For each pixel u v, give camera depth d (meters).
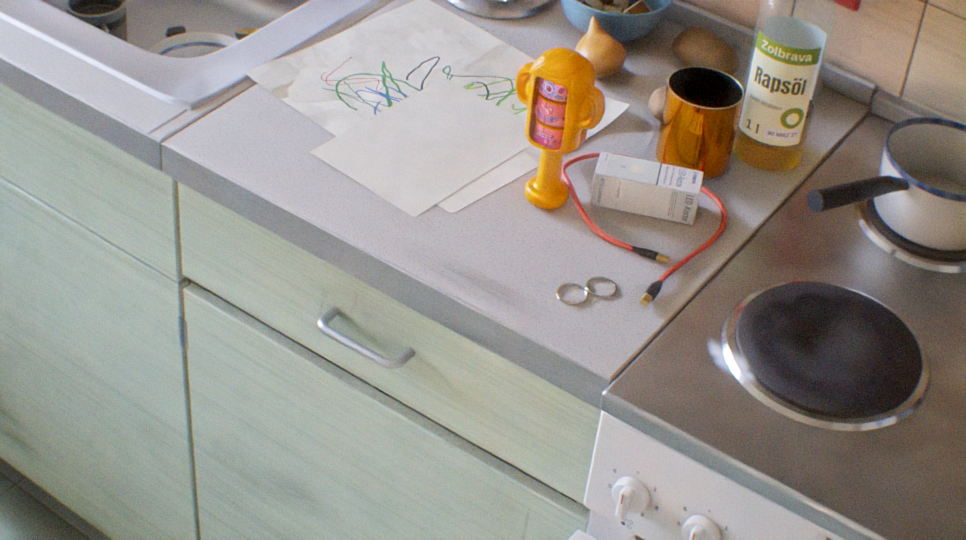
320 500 1.778
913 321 1.456
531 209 1.541
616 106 1.682
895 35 1.686
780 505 1.288
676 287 1.466
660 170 1.539
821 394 1.351
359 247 1.477
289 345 1.671
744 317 1.424
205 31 2.056
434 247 1.483
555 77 1.435
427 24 1.798
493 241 1.497
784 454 1.306
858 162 1.657
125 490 2.068
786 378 1.364
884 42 1.699
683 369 1.379
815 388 1.355
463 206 1.535
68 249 1.838
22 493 2.358
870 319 1.436
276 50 1.732
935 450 1.322
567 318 1.420
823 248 1.533
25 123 1.759
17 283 1.962
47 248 1.869
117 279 1.803
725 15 1.812
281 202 1.518
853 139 1.691
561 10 1.852
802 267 1.506
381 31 1.778
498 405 1.499
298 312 1.617
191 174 1.576
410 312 1.507
